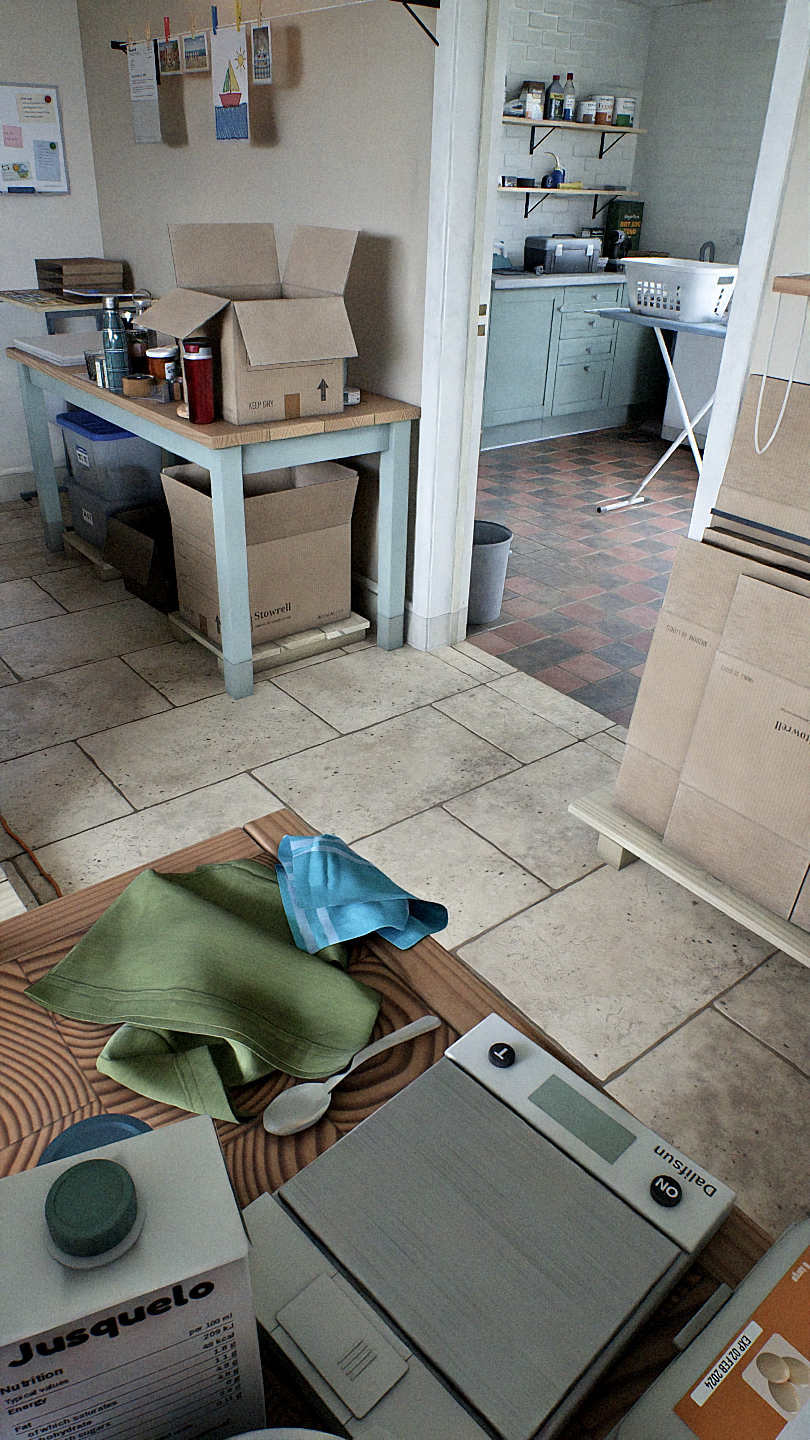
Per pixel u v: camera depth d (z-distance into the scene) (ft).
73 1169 0.992
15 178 12.516
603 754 8.513
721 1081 5.451
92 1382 0.971
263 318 7.779
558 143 17.887
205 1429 1.110
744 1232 1.616
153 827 7.373
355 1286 1.456
